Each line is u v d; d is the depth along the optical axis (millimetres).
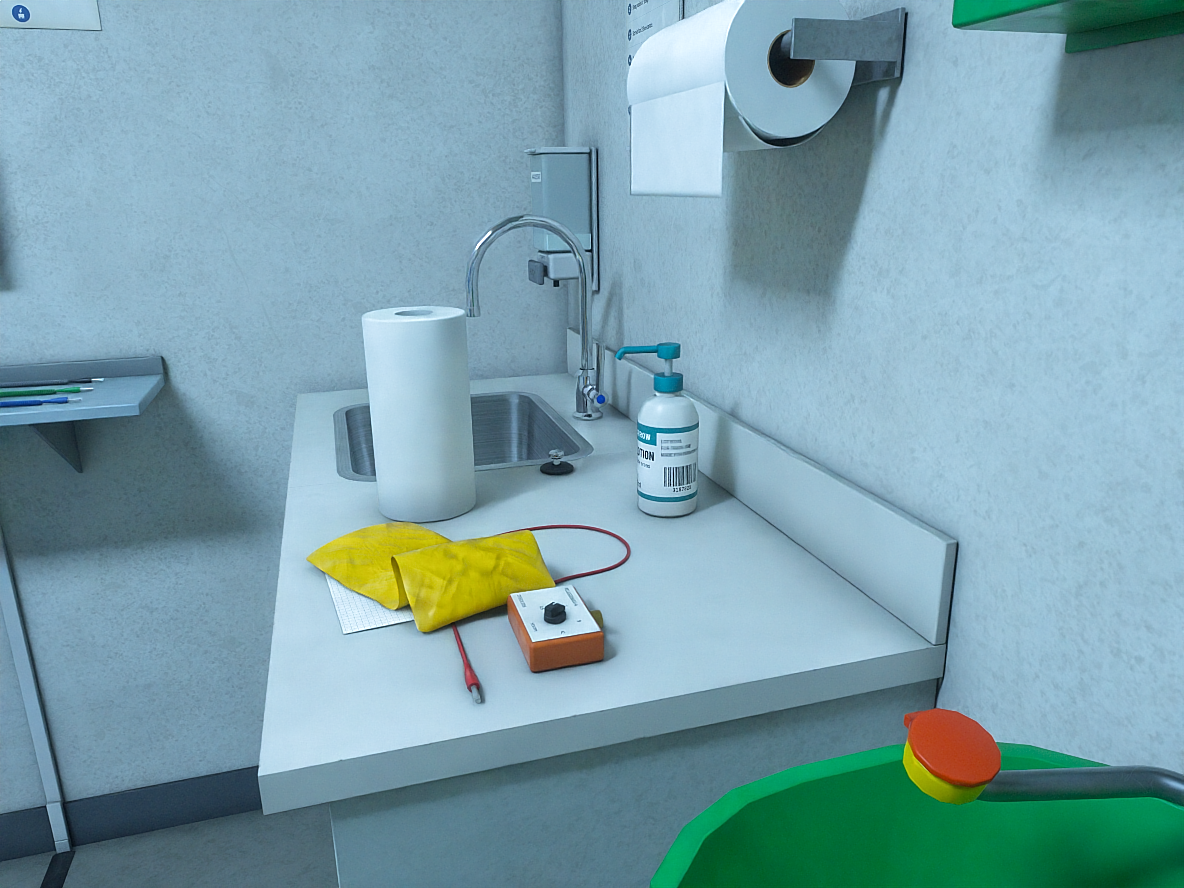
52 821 1664
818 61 680
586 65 1448
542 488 1063
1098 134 516
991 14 463
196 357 1535
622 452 1199
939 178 652
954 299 649
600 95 1393
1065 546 571
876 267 738
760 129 681
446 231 1602
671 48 759
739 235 975
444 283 1627
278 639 717
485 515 979
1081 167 530
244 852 1683
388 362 911
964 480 658
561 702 624
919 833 449
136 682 1660
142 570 1607
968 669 675
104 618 1611
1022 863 444
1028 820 446
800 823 431
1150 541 510
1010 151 583
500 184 1608
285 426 1612
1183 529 489
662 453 939
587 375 1348
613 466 1141
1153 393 498
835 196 786
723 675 655
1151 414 501
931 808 451
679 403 935
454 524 954
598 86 1399
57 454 1512
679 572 829
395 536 883
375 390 933
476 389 1581
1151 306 494
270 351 1569
